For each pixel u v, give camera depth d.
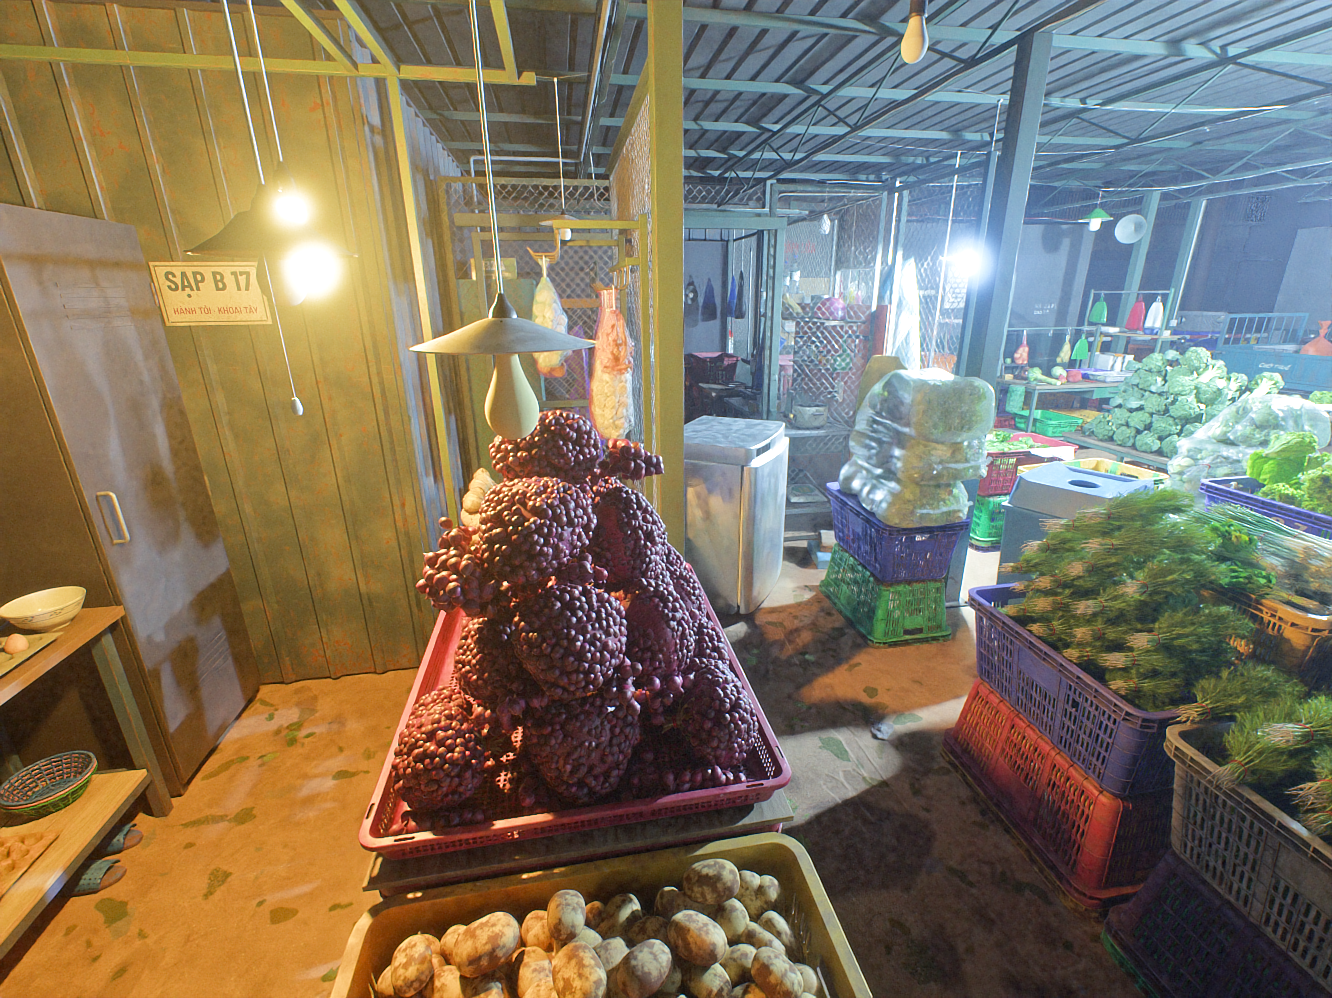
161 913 1.753
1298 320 9.499
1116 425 4.601
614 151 2.688
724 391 6.241
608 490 1.194
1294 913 1.217
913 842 1.958
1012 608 2.016
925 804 2.104
